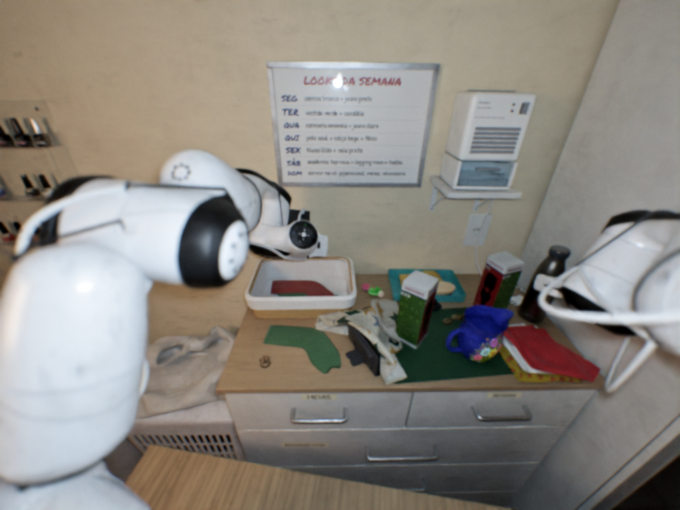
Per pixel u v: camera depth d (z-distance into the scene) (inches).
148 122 31.16
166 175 14.39
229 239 12.05
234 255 12.42
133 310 10.35
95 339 9.27
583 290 17.09
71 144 32.16
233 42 27.68
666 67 22.34
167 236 11.21
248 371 26.93
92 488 11.51
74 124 31.12
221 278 12.33
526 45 28.17
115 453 44.95
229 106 30.52
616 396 26.44
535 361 26.15
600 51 28.50
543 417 29.39
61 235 10.10
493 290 31.36
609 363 27.14
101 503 11.01
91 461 10.03
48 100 29.89
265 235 26.74
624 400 25.69
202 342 41.36
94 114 30.66
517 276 30.66
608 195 27.26
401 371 26.60
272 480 24.26
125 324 10.05
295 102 30.04
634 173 24.85
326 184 34.48
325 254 33.01
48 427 8.90
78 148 32.40
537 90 30.20
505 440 31.63
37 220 10.52
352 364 27.62
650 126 23.54
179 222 11.36
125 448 45.84
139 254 11.36
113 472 47.88
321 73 28.75
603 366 27.76
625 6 25.48
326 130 31.50
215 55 28.19
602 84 27.80
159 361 40.21
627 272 15.98
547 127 32.10
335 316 31.91
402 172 34.01
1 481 8.92
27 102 29.94
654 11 23.13
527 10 26.77
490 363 27.88
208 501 22.96
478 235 37.90
